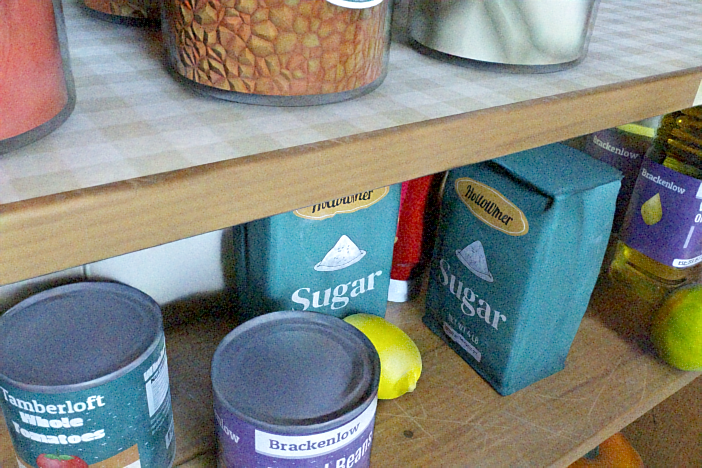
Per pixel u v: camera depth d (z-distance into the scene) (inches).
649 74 12.68
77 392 14.12
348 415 13.80
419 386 21.31
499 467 18.63
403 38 13.88
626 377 22.41
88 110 8.87
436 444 19.21
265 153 8.05
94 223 6.89
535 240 18.08
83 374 14.47
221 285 23.87
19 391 14.07
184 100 9.49
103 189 6.91
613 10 18.76
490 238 19.57
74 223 6.75
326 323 16.68
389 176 9.24
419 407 20.48
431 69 11.89
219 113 9.12
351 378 14.99
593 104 11.47
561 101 10.95
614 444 37.80
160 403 16.35
